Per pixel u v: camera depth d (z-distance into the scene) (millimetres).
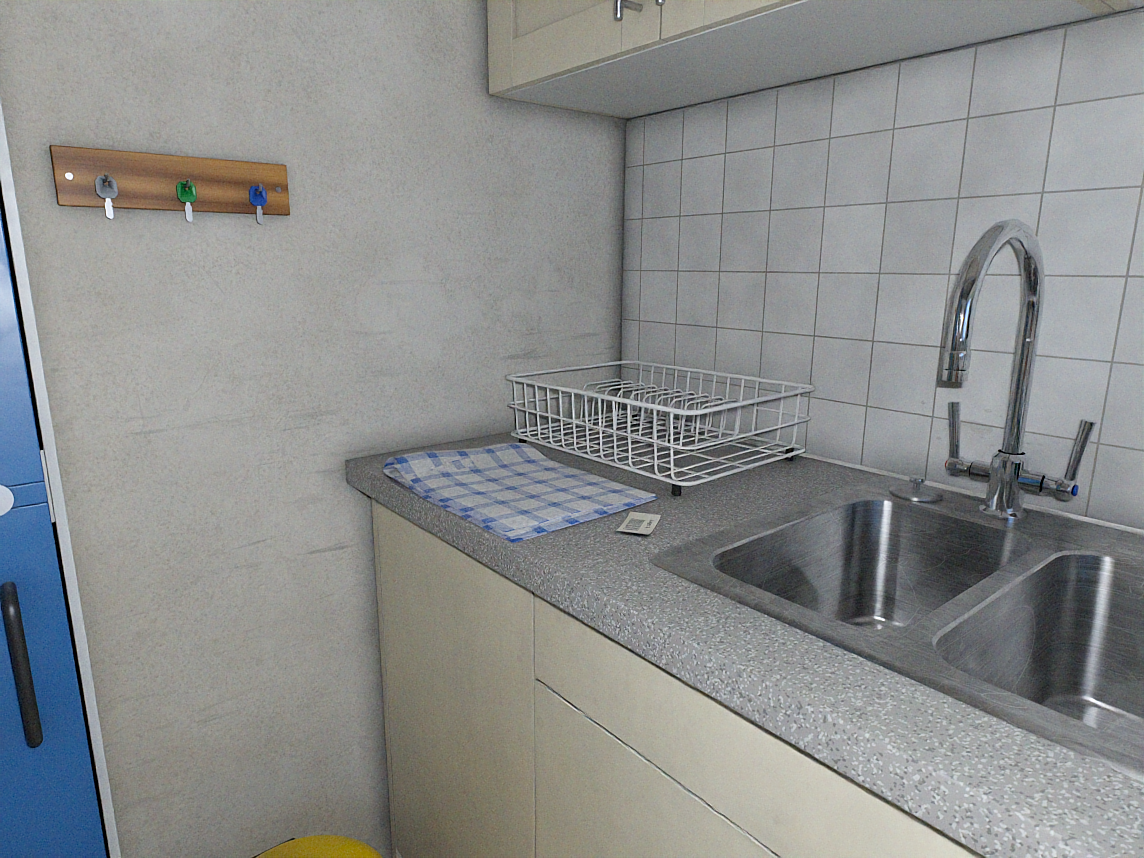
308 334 1110
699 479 1072
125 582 1010
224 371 1043
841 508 955
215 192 984
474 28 1194
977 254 739
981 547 895
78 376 933
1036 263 825
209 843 1152
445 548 1026
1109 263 849
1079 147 856
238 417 1067
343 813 1300
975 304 735
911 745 480
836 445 1159
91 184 896
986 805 434
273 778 1202
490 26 1188
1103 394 871
